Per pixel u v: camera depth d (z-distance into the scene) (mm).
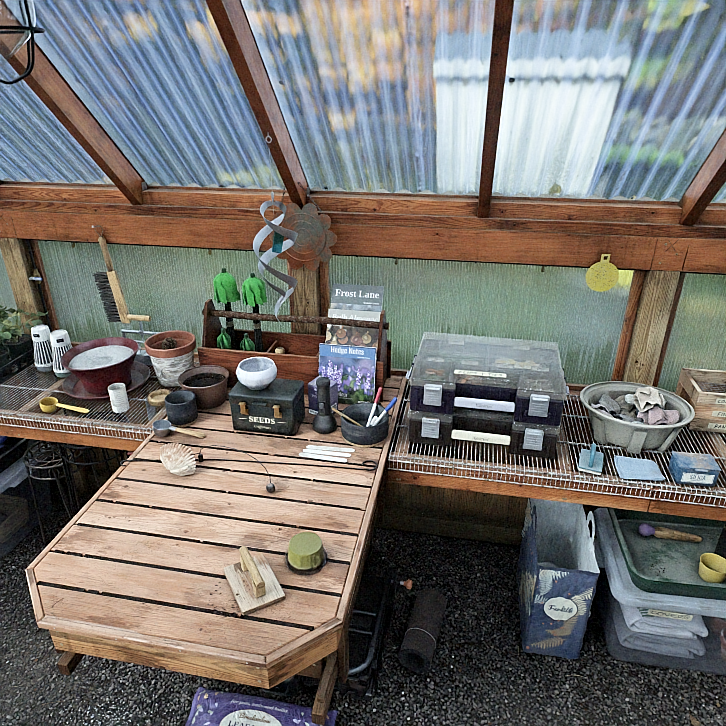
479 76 1497
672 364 2068
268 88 1573
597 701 1918
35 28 713
